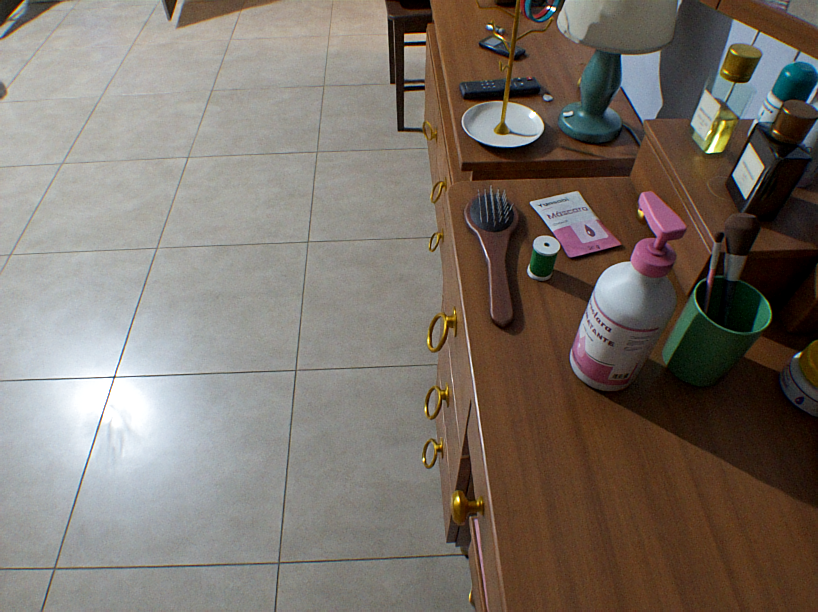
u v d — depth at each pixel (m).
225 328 1.568
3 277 1.699
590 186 0.766
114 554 1.179
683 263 0.626
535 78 1.193
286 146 2.121
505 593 0.442
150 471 1.300
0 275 1.705
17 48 2.699
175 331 1.562
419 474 1.295
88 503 1.249
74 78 2.487
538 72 1.244
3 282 1.686
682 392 0.558
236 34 2.737
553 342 0.598
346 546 1.192
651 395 0.556
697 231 0.593
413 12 1.841
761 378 0.567
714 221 0.580
